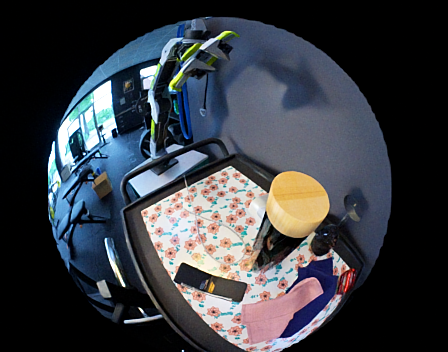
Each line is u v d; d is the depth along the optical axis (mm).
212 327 163
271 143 459
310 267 235
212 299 220
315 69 152
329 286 169
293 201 118
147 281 235
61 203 1524
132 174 404
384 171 87
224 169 524
